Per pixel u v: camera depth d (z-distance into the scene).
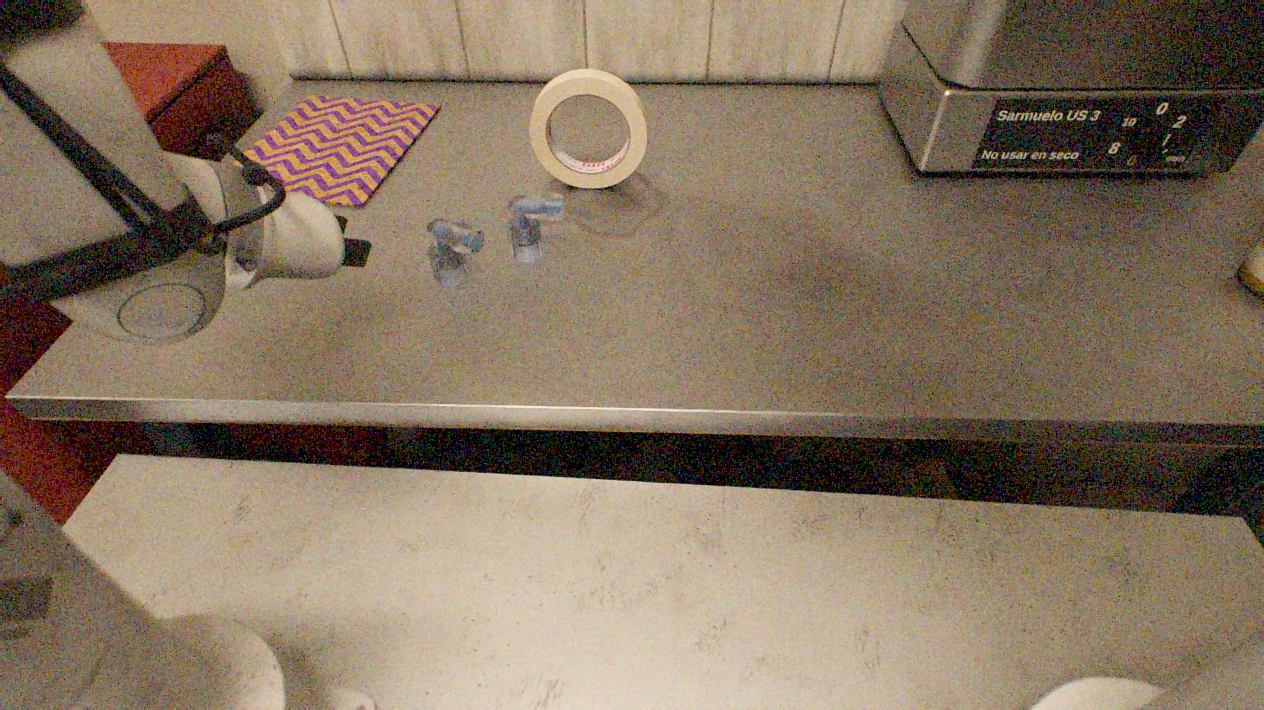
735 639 0.411
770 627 0.416
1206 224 0.636
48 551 0.215
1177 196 0.670
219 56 0.813
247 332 0.541
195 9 0.828
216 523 0.470
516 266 0.600
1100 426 0.476
